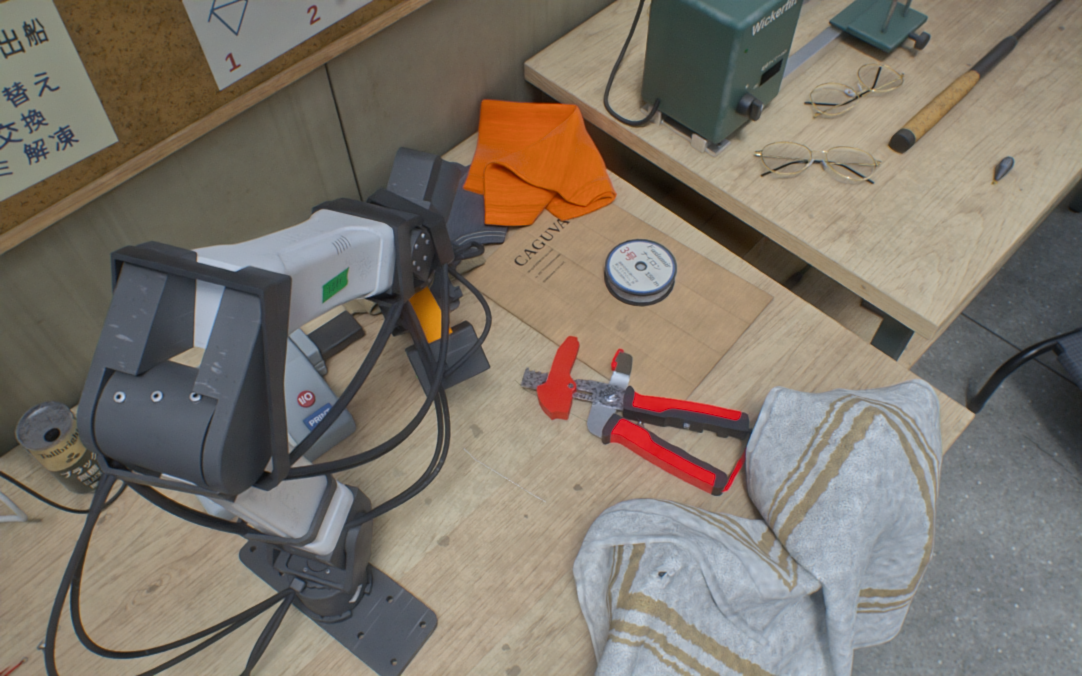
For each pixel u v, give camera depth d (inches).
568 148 42.79
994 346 72.35
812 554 29.03
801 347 37.92
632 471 34.79
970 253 37.61
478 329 38.87
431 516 33.92
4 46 26.22
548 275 40.35
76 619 21.97
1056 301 74.77
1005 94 43.21
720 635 29.22
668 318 38.80
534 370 36.97
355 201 27.42
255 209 38.30
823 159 40.98
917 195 39.56
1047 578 61.43
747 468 33.27
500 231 41.50
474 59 42.92
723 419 34.84
